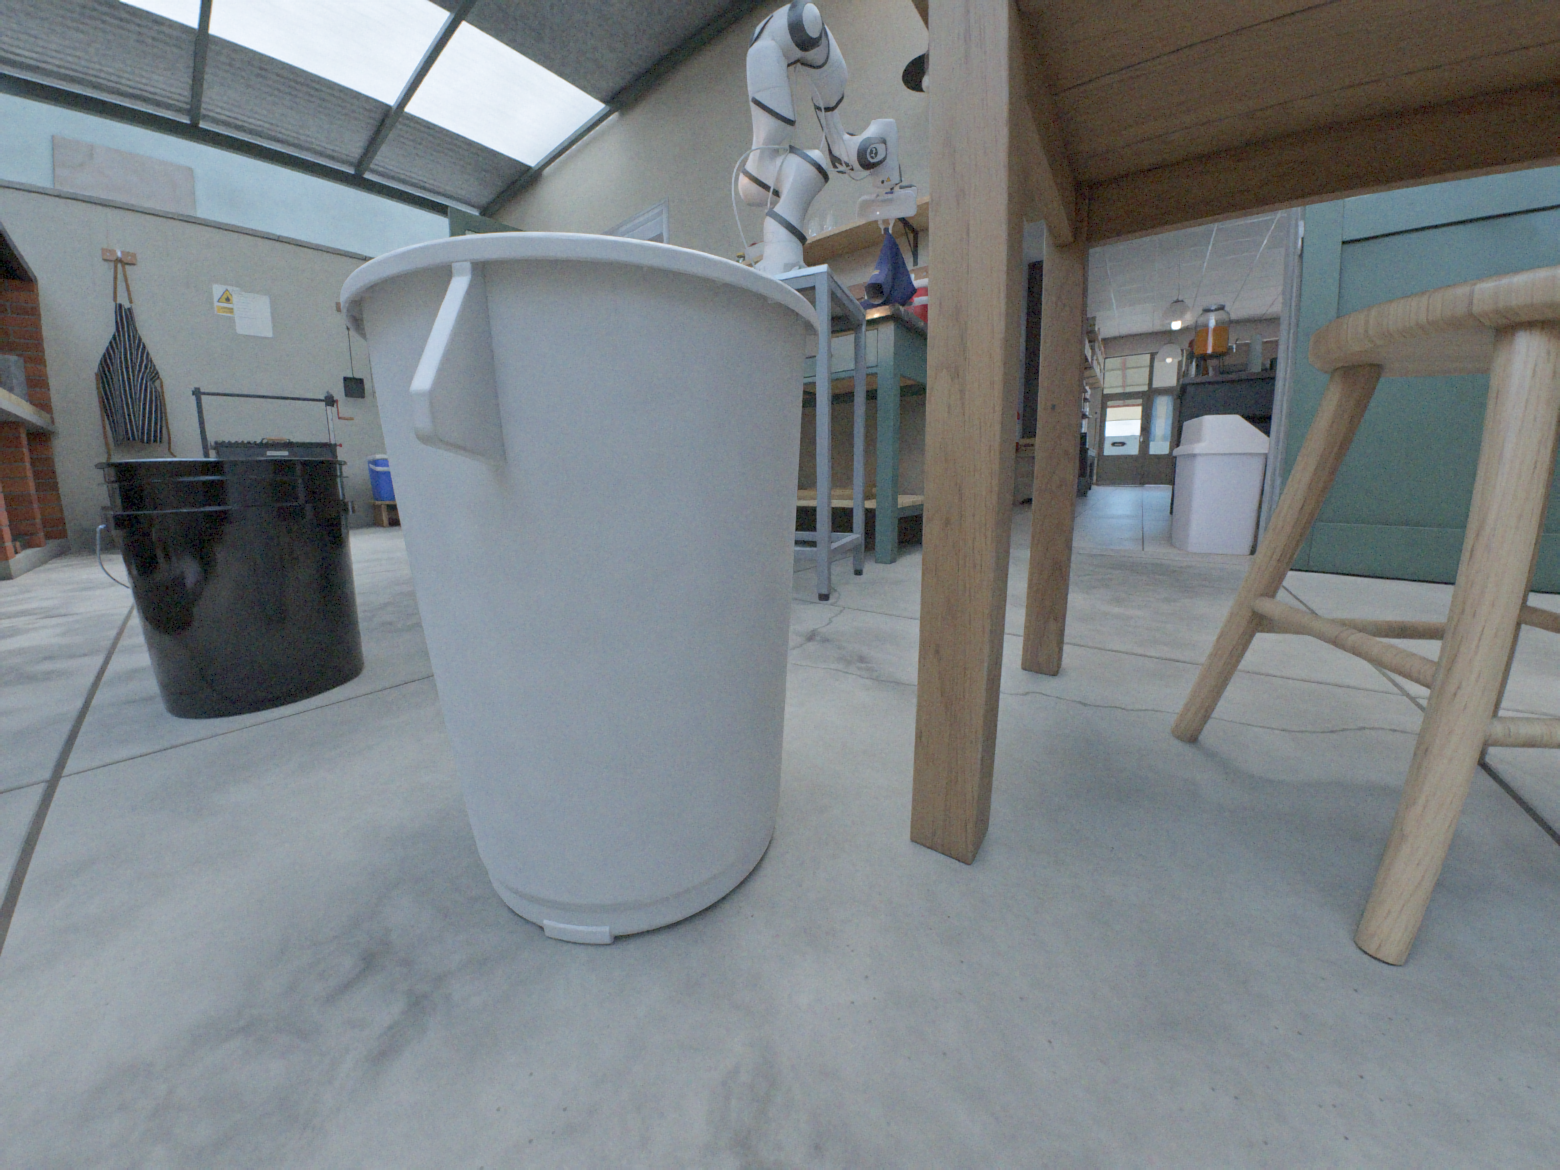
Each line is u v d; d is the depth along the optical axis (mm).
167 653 612
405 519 296
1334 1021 245
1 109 3129
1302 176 523
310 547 705
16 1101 190
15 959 266
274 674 671
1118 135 549
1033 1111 224
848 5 2153
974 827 386
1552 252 1001
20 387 2160
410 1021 270
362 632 1041
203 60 2356
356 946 317
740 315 281
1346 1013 248
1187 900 344
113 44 2175
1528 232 1027
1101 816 443
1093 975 294
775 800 410
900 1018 276
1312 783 464
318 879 374
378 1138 210
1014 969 303
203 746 565
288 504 666
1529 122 399
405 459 276
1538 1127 173
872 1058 255
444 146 3437
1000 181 313
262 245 3151
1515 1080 194
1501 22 335
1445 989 249
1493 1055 207
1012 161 317
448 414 211
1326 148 505
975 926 337
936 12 319
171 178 4061
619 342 248
